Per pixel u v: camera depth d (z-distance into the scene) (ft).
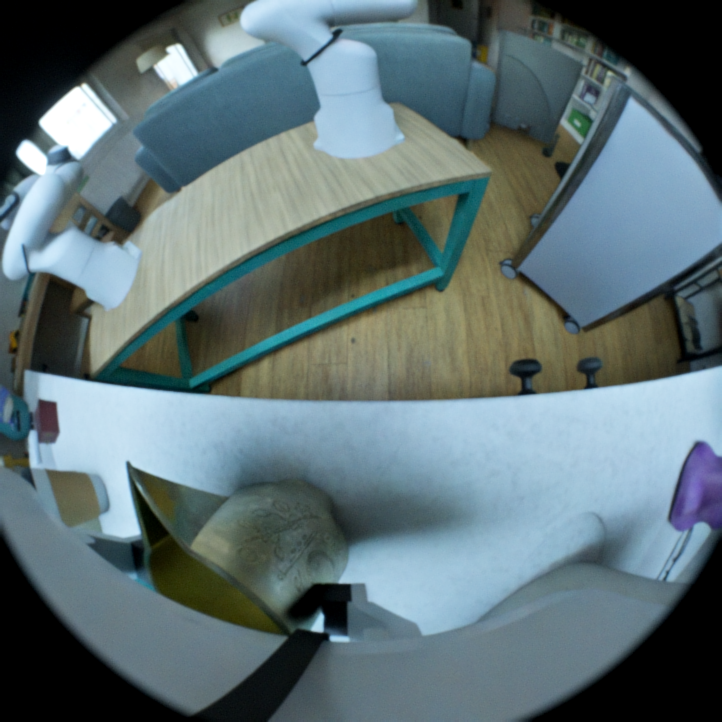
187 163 2.848
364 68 0.618
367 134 1.064
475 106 2.057
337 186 1.176
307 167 1.249
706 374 0.235
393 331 2.844
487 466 0.353
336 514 0.368
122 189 3.857
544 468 0.335
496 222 2.957
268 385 2.912
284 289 3.126
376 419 0.391
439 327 2.788
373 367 2.798
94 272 0.963
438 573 0.322
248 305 3.158
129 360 3.380
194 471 0.411
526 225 2.897
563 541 0.291
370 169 1.179
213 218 1.272
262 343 2.529
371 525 0.358
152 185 4.763
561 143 3.233
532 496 0.328
